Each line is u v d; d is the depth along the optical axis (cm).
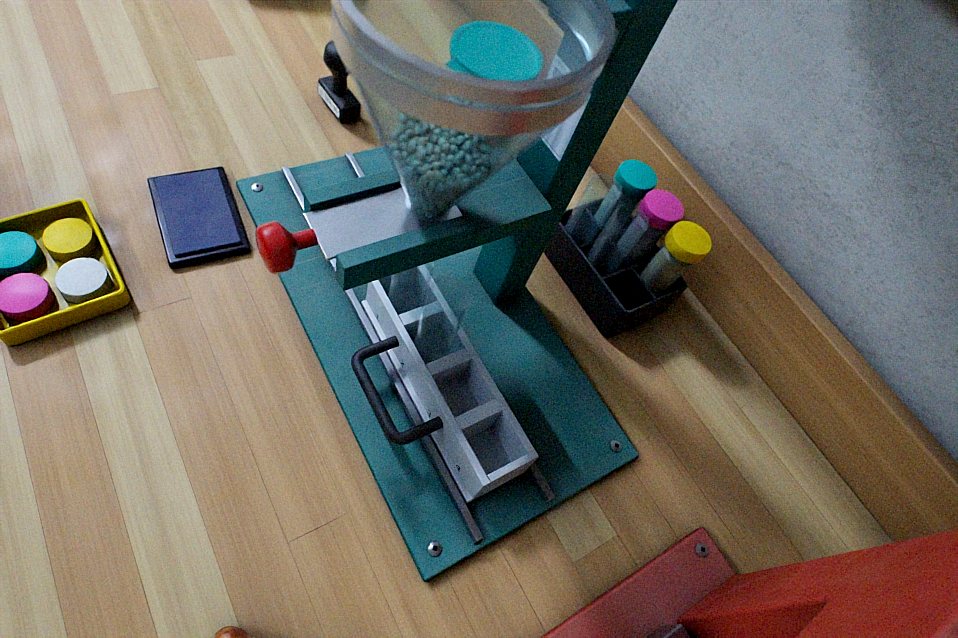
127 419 39.9
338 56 53.4
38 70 54.2
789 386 50.8
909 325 42.8
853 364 45.4
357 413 42.7
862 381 45.0
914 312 42.2
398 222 34.7
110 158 50.7
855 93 40.9
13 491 36.2
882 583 25.3
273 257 30.9
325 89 57.9
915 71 37.5
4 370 39.8
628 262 51.3
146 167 51.0
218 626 34.8
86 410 39.6
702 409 50.0
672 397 50.0
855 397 45.9
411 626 37.0
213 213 48.7
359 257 32.3
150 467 38.6
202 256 46.8
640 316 50.7
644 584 40.2
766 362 52.0
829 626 24.2
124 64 56.8
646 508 44.3
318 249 49.4
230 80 58.7
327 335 45.4
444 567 38.5
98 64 56.1
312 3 68.0
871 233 43.0
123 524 36.6
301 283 47.3
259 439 41.0
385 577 38.1
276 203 51.0
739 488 46.8
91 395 40.2
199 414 41.0
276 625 35.5
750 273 50.4
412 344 41.7
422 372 40.8
